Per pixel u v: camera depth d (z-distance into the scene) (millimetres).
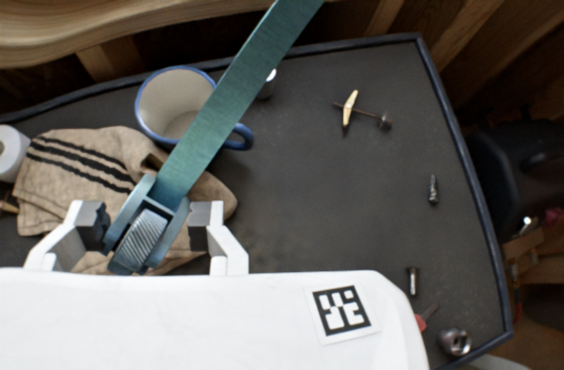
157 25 382
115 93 413
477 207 429
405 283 398
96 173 356
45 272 106
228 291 110
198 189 361
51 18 337
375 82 457
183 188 157
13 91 575
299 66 450
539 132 635
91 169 357
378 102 450
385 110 449
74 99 400
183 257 369
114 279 109
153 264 141
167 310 103
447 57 643
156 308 103
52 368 82
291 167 416
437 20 559
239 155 412
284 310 107
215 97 145
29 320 91
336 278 119
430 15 573
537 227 657
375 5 458
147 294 106
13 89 570
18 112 385
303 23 140
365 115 434
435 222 420
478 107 1369
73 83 631
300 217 403
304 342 100
